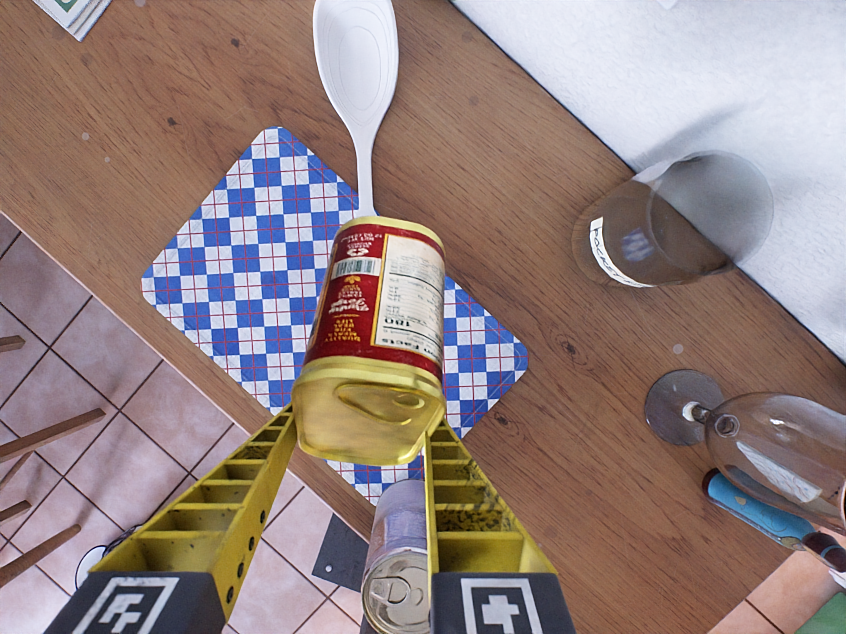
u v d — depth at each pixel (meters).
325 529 1.351
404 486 0.384
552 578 0.108
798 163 0.251
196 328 0.400
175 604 0.102
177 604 0.102
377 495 0.402
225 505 0.133
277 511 1.355
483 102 0.376
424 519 0.332
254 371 0.400
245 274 0.394
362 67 0.371
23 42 0.392
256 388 0.401
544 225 0.380
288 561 1.366
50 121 0.396
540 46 0.335
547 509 0.397
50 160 0.398
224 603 0.117
